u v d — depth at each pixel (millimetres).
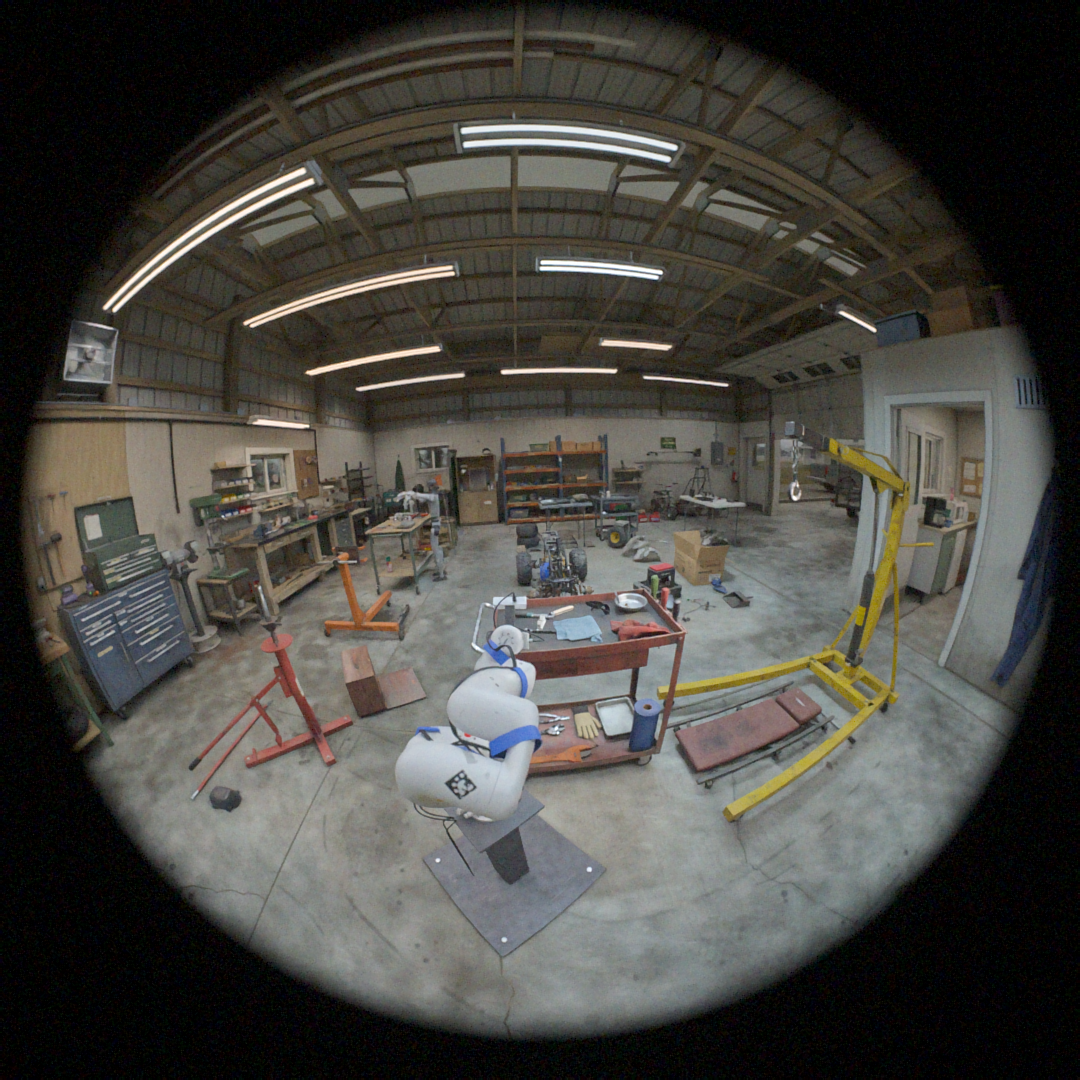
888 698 1013
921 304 1558
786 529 5463
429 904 583
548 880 719
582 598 1475
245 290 2525
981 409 1404
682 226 3242
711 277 4237
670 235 3472
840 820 602
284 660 1240
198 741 974
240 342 2737
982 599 795
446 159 2044
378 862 722
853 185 1151
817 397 4748
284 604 3112
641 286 4698
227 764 930
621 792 1132
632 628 1134
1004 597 604
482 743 565
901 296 2254
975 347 642
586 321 4170
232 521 2786
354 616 2474
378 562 4802
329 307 4278
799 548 4251
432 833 917
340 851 721
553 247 2491
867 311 3101
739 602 2859
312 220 2494
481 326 4118
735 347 6285
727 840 757
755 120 971
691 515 7363
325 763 1188
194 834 438
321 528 4376
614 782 1196
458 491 7209
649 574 3134
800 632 2131
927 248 806
